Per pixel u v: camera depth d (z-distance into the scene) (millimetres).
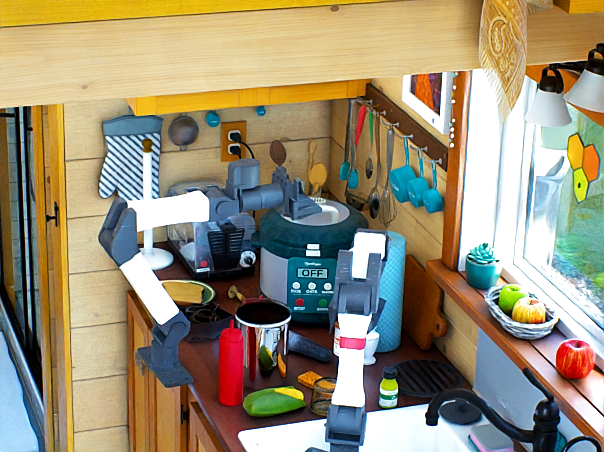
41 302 5041
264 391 3713
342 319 3455
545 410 3296
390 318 4005
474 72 3704
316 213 3919
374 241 3593
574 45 2978
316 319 4127
